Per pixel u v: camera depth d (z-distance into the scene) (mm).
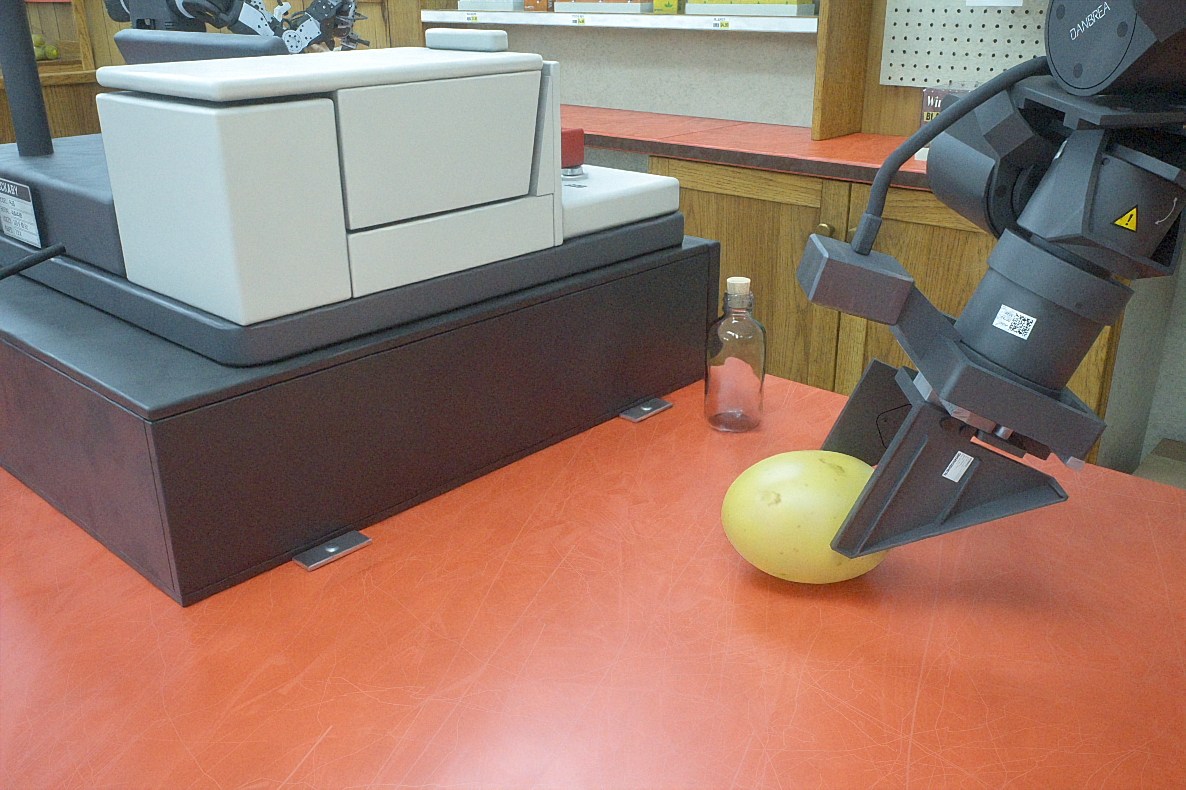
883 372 529
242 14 2590
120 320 594
